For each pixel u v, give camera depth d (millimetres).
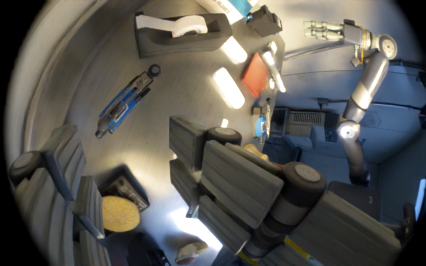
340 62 524
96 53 102
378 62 127
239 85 286
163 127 190
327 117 1027
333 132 1023
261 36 331
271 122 1593
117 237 133
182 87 202
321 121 1068
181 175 64
